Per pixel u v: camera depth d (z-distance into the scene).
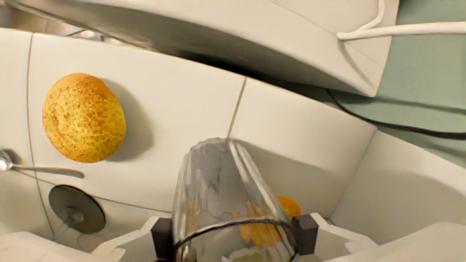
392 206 0.151
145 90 0.130
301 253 0.077
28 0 0.086
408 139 0.160
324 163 0.194
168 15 0.119
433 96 0.136
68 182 0.137
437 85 0.131
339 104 0.260
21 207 0.129
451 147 0.111
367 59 0.164
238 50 0.201
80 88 0.095
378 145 0.189
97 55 0.112
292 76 0.284
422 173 0.129
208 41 0.192
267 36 0.137
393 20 0.155
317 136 0.179
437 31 0.052
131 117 0.134
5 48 0.083
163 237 0.074
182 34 0.183
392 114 0.186
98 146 0.106
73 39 0.103
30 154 0.118
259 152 0.170
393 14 0.153
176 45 0.301
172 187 0.163
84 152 0.101
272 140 0.169
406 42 0.170
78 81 0.096
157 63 0.126
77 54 0.107
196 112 0.145
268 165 0.177
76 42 0.104
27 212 0.133
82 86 0.096
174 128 0.145
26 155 0.117
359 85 0.172
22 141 0.112
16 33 0.083
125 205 0.158
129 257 0.060
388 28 0.077
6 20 0.179
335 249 0.066
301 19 0.137
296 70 0.213
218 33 0.143
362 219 0.182
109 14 0.134
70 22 0.206
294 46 0.144
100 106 0.102
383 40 0.161
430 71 0.140
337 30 0.147
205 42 0.203
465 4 0.089
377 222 0.162
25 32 0.087
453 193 0.094
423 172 0.128
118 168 0.145
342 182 0.214
